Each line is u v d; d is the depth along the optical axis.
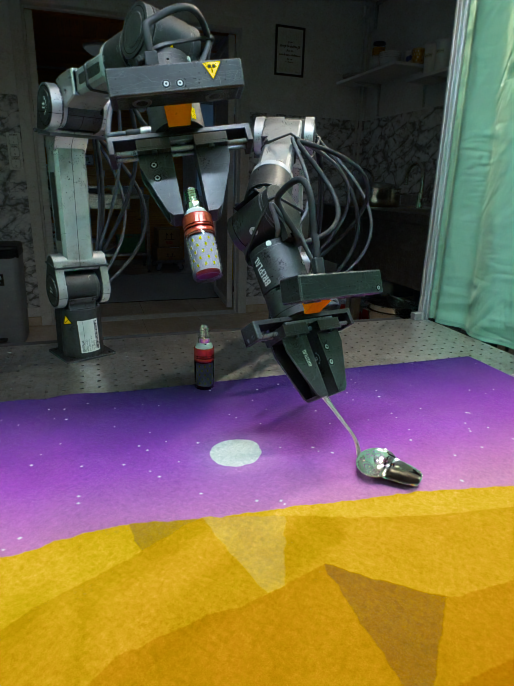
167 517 0.450
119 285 4.850
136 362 0.851
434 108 3.060
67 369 0.811
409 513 0.469
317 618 0.351
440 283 1.143
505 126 0.930
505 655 0.326
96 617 0.342
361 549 0.417
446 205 1.119
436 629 0.345
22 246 3.287
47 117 0.698
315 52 3.542
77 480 0.498
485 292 1.006
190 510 0.461
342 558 0.404
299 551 0.413
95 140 0.802
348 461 0.556
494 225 0.971
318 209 0.897
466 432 0.627
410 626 0.347
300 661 0.319
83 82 0.648
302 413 0.667
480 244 1.025
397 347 0.971
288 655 0.323
